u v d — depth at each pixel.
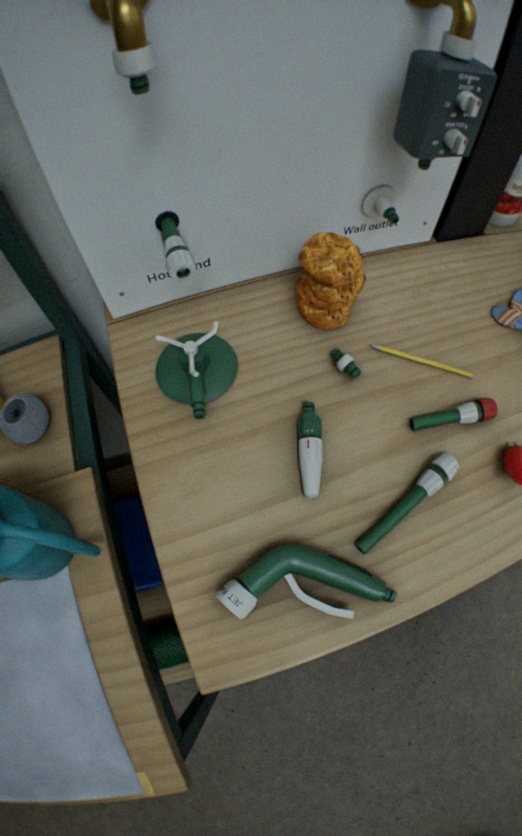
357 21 0.302
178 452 0.522
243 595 0.412
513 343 0.601
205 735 1.043
